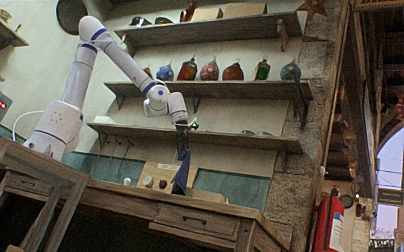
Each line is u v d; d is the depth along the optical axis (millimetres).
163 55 3210
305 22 2712
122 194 1854
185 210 1651
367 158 4861
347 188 6376
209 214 1590
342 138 5047
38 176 1770
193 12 3082
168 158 2594
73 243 2558
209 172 2391
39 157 1486
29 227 2679
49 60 3372
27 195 2154
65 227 1496
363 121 4138
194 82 2587
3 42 2969
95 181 1946
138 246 2327
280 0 2947
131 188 1819
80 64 2009
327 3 2720
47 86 3368
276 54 2670
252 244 1479
